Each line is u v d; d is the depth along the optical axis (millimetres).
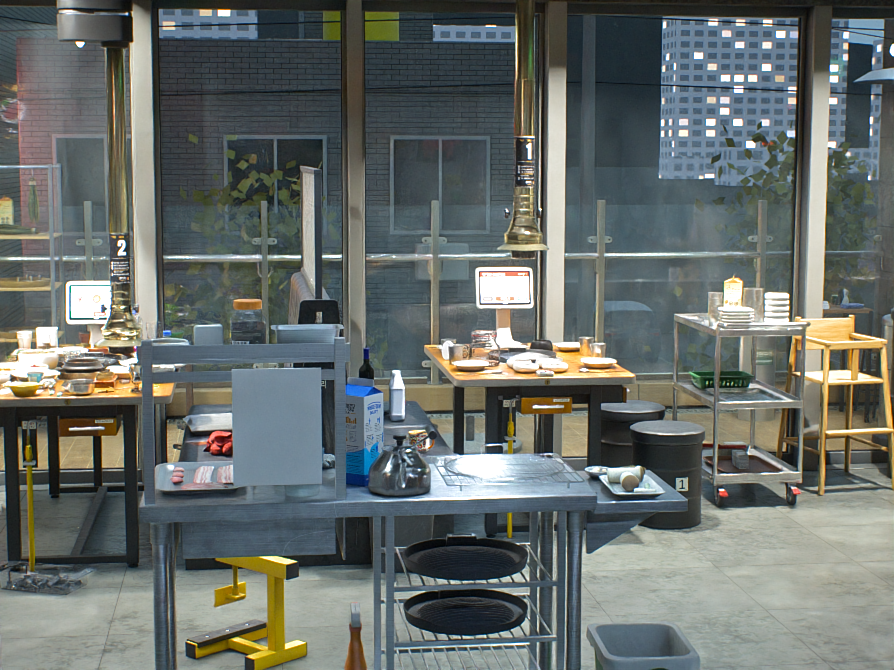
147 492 3583
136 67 7468
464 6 7760
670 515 6879
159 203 7683
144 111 7498
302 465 3625
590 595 5851
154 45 7588
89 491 7499
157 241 7704
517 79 7004
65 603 5732
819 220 8016
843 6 7942
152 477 3580
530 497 3692
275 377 3591
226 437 6385
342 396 3617
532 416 9828
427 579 6066
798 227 8136
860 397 10282
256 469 3612
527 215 7066
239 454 3602
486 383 6571
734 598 5816
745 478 7288
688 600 5788
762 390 7621
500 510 3685
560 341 7911
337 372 3608
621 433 7447
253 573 6147
